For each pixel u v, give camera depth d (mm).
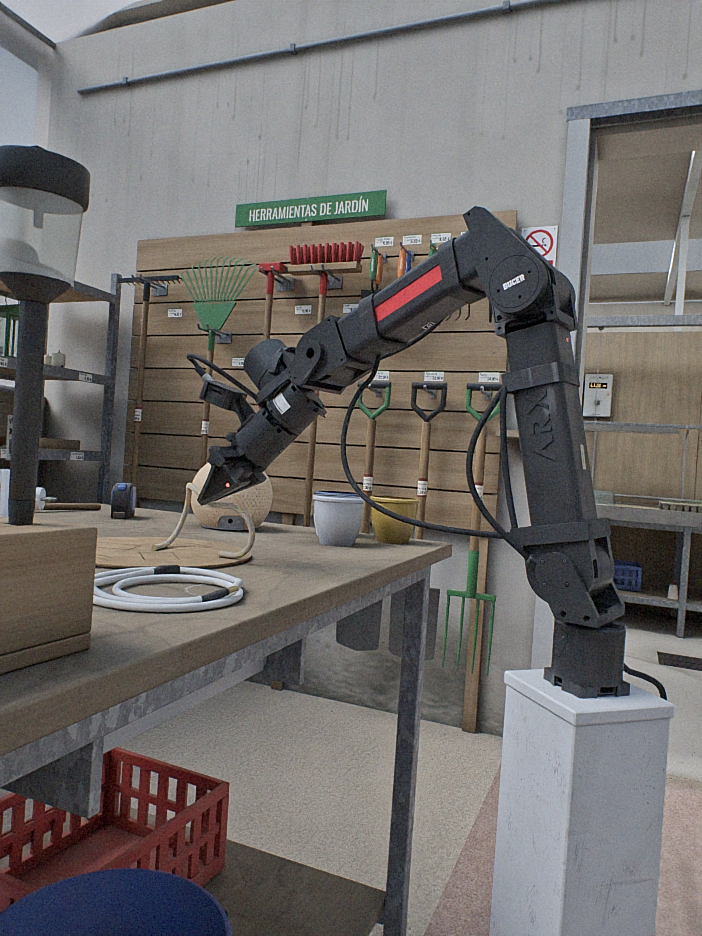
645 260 6449
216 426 2932
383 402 2634
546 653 2352
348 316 747
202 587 692
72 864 1232
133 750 2174
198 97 3052
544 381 603
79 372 2923
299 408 798
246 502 1175
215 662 584
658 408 5016
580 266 2353
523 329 620
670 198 4967
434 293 680
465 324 2513
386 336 725
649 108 2253
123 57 3224
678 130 2310
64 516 1249
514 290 609
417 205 2641
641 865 565
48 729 377
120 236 3213
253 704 2639
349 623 2610
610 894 555
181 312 3013
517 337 623
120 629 516
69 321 3329
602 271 6887
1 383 3248
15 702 361
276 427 806
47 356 3072
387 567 905
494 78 2532
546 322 607
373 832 1788
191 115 3065
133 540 960
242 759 2161
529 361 615
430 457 2557
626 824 559
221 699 2669
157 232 3129
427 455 2495
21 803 1181
